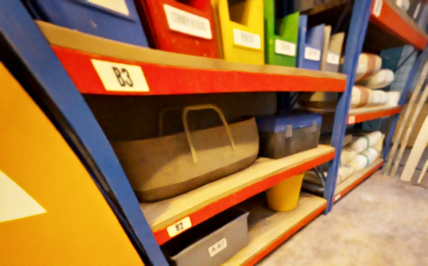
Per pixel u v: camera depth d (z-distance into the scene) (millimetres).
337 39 812
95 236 406
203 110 869
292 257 1124
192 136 582
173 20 384
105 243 428
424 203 1628
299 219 1171
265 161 896
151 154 525
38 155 304
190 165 608
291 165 869
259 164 863
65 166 328
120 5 333
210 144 644
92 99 598
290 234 1151
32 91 444
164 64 373
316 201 1341
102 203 391
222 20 456
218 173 713
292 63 654
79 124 320
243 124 716
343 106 967
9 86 269
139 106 687
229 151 707
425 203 1628
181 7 388
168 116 772
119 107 648
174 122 801
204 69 427
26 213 319
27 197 312
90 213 382
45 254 356
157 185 582
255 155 839
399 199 1676
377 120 2719
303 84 688
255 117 850
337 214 1466
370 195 1722
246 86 524
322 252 1151
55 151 313
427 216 1462
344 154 1440
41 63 278
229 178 742
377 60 1131
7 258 327
